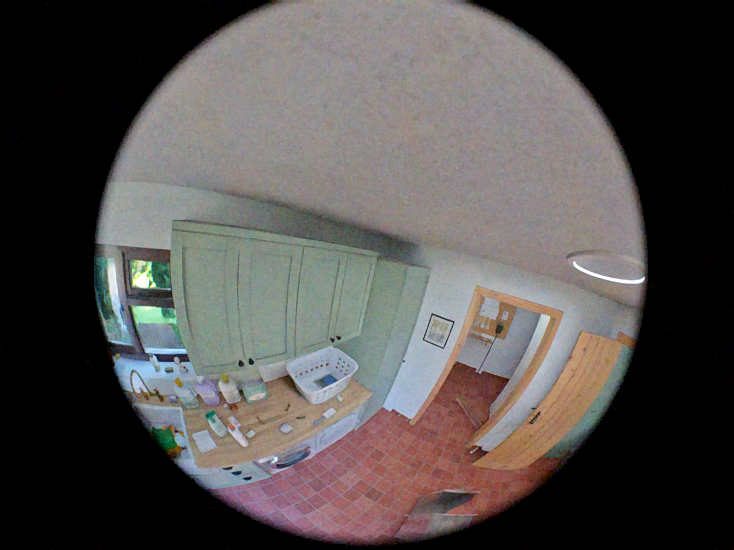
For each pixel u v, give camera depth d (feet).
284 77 0.206
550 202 0.430
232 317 1.632
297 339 2.637
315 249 2.606
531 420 1.356
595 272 0.534
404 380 5.330
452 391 6.933
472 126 0.325
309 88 0.278
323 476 1.769
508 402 2.693
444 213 1.384
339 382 3.245
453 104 0.269
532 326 6.576
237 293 1.707
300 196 1.862
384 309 3.874
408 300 4.118
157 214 0.810
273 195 1.927
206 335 1.292
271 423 1.919
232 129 0.403
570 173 0.188
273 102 0.313
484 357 8.533
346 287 3.415
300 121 0.460
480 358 8.711
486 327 8.714
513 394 2.723
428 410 5.595
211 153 0.562
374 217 2.478
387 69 0.203
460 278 4.492
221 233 1.352
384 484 1.699
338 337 3.431
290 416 2.348
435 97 0.268
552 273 2.019
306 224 3.454
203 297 1.275
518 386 2.728
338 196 1.645
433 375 4.659
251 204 2.354
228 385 1.865
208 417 0.811
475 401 5.792
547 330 2.562
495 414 2.938
